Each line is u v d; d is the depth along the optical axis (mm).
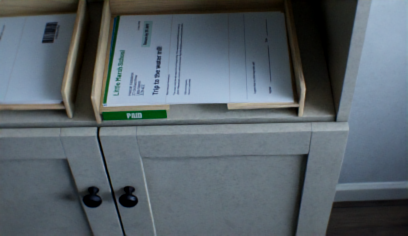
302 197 1143
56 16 1131
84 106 1038
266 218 1213
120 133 1009
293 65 1033
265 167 1085
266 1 1125
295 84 1013
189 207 1182
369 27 1307
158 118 1002
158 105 994
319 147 1030
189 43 1076
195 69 1036
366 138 1591
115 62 1053
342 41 940
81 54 1095
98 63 1009
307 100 1030
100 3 1208
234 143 1022
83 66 1098
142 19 1121
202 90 1006
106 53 1074
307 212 1182
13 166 1086
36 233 1263
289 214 1202
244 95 996
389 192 1756
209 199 1161
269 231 1251
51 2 1134
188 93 1002
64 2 1135
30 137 1012
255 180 1115
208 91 1004
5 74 1040
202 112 1021
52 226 1241
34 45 1083
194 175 1103
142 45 1078
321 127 1003
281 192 1144
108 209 1174
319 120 1016
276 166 1083
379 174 1712
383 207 1768
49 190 1142
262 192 1144
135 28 1106
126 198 1092
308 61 1087
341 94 963
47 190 1142
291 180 1116
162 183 1122
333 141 1018
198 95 999
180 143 1022
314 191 1128
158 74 1032
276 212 1196
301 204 1161
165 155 1047
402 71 1406
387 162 1670
